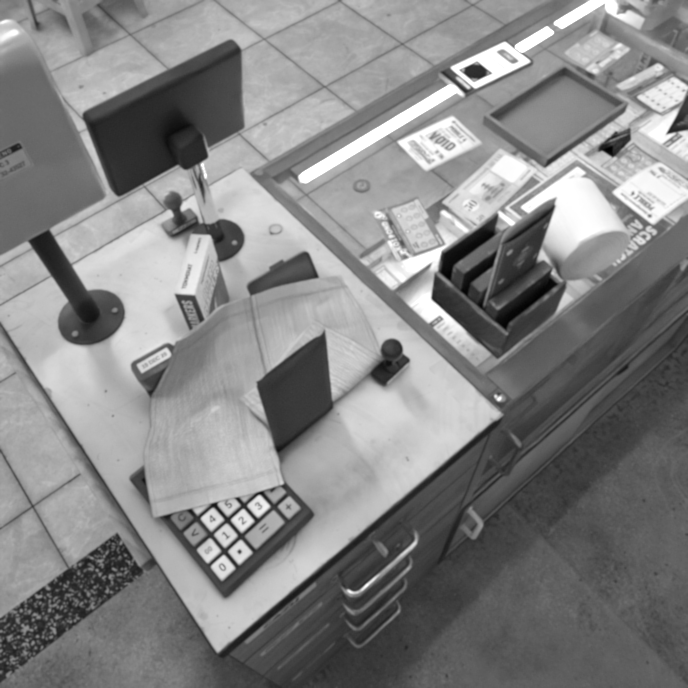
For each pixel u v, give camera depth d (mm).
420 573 1393
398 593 1069
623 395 1692
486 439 865
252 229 963
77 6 2519
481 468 995
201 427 758
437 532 1147
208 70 748
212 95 786
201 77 749
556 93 1091
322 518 738
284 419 721
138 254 945
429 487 831
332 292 878
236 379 829
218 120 830
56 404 822
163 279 920
